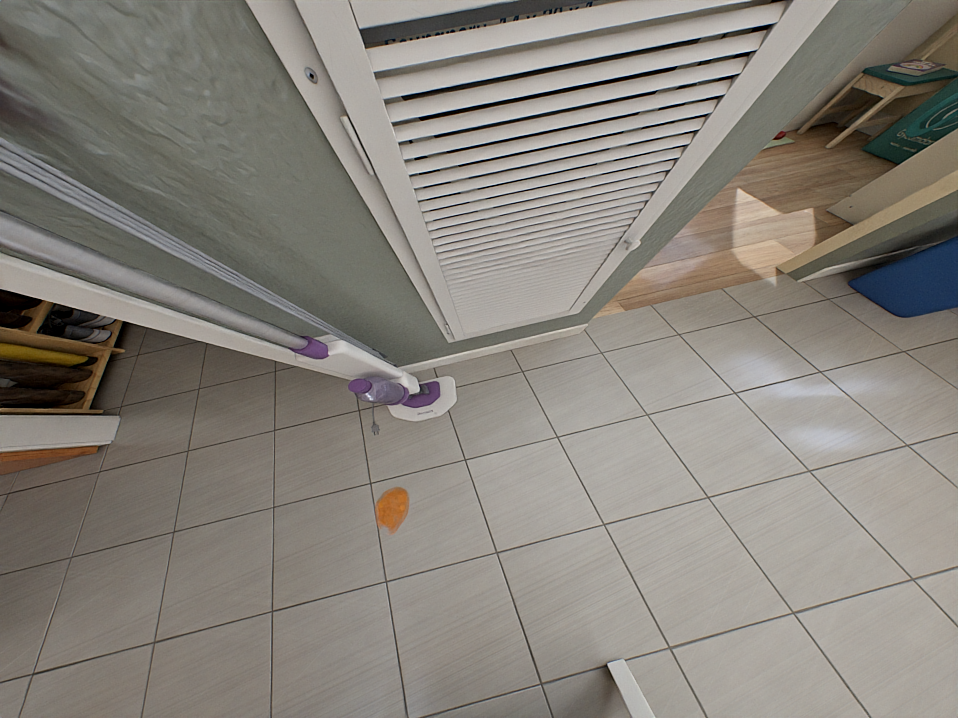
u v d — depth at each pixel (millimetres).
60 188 125
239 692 520
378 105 157
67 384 875
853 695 458
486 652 519
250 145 168
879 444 637
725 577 544
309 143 175
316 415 794
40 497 742
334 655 535
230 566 624
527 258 359
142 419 837
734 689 471
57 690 544
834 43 191
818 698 459
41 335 800
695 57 172
